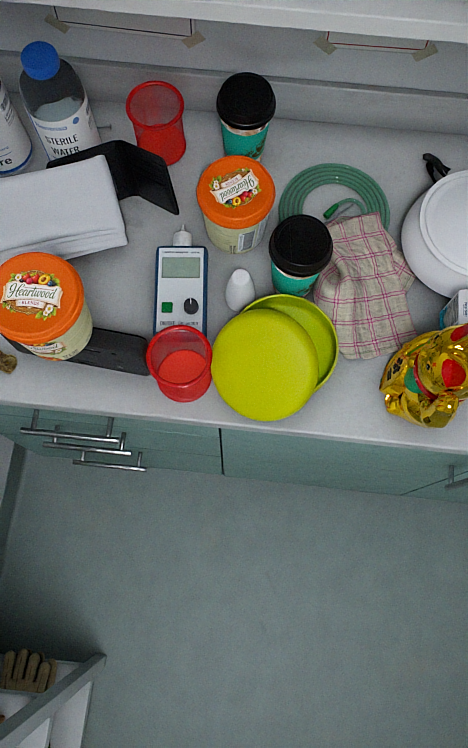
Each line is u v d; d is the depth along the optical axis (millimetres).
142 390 901
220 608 1641
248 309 896
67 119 853
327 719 1567
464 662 1607
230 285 881
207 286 932
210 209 858
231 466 1440
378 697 1582
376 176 1006
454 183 908
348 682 1592
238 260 962
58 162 918
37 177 883
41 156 1013
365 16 571
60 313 703
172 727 1560
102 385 903
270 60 940
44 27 928
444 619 1636
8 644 1614
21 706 1124
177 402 896
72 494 1724
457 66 914
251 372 840
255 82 898
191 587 1655
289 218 832
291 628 1628
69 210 904
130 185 974
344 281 889
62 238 919
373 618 1636
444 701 1581
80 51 965
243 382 849
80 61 970
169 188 891
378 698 1582
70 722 1420
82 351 843
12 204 887
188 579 1661
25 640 1616
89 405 894
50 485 1731
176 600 1646
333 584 1659
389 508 1717
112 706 1573
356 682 1592
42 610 1637
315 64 938
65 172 889
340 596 1651
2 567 1663
